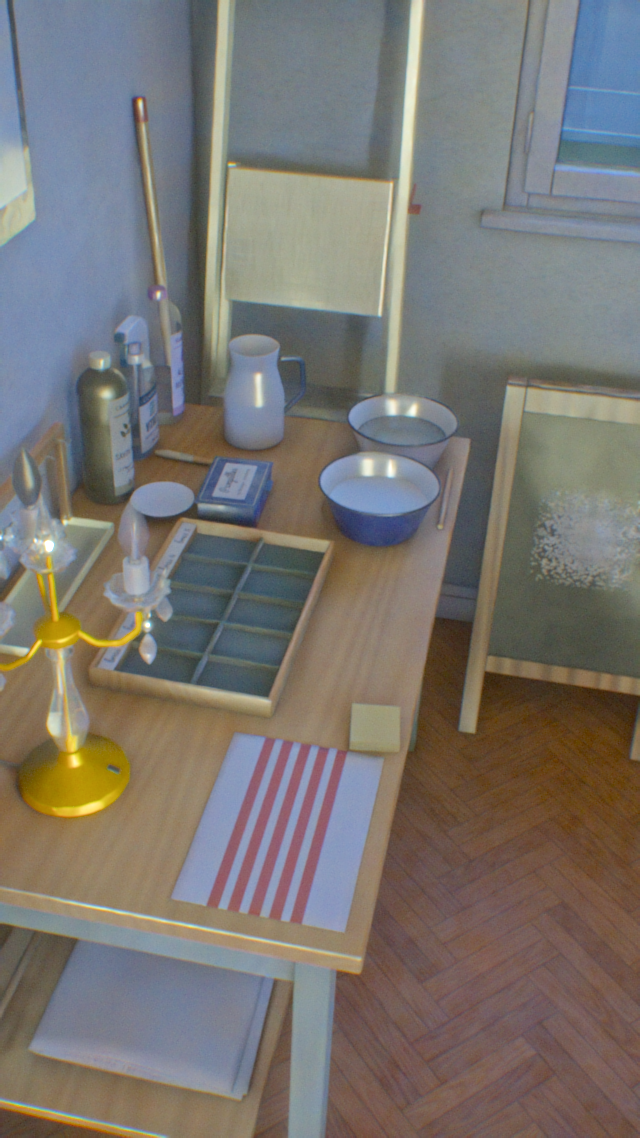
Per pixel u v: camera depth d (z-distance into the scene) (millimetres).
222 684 1618
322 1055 1452
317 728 1568
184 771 1495
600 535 2430
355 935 1297
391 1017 2062
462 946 2188
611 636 2509
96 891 1336
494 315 2543
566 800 2501
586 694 2785
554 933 2218
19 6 1599
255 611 1756
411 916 2241
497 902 2274
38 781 1443
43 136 1733
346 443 2209
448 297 2542
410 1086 1956
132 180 2127
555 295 2490
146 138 2098
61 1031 1750
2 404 1726
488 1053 2010
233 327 2688
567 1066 1994
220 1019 1777
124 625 1693
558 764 2589
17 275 1714
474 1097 1944
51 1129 1878
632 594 2465
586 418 2342
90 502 2012
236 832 1412
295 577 1831
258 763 1508
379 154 2403
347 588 1830
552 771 2571
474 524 2846
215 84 2394
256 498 1945
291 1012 2064
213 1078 1703
